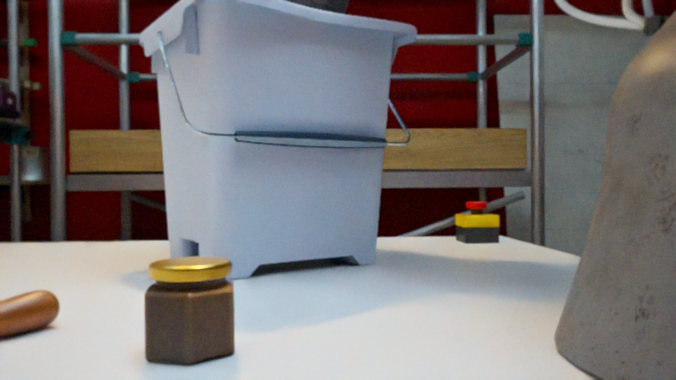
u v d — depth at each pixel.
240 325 0.459
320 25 0.718
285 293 0.593
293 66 0.700
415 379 0.328
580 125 2.750
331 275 0.708
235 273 0.680
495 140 2.078
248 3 0.658
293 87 0.703
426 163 2.068
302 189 0.724
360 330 0.440
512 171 2.100
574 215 2.676
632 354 0.305
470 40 2.029
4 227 2.761
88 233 2.777
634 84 0.343
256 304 0.539
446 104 2.845
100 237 2.780
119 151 2.023
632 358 0.304
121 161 2.023
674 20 0.363
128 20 2.680
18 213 2.097
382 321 0.468
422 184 2.071
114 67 2.507
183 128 0.737
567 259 0.837
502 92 2.762
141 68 2.782
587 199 2.692
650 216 0.318
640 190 0.328
